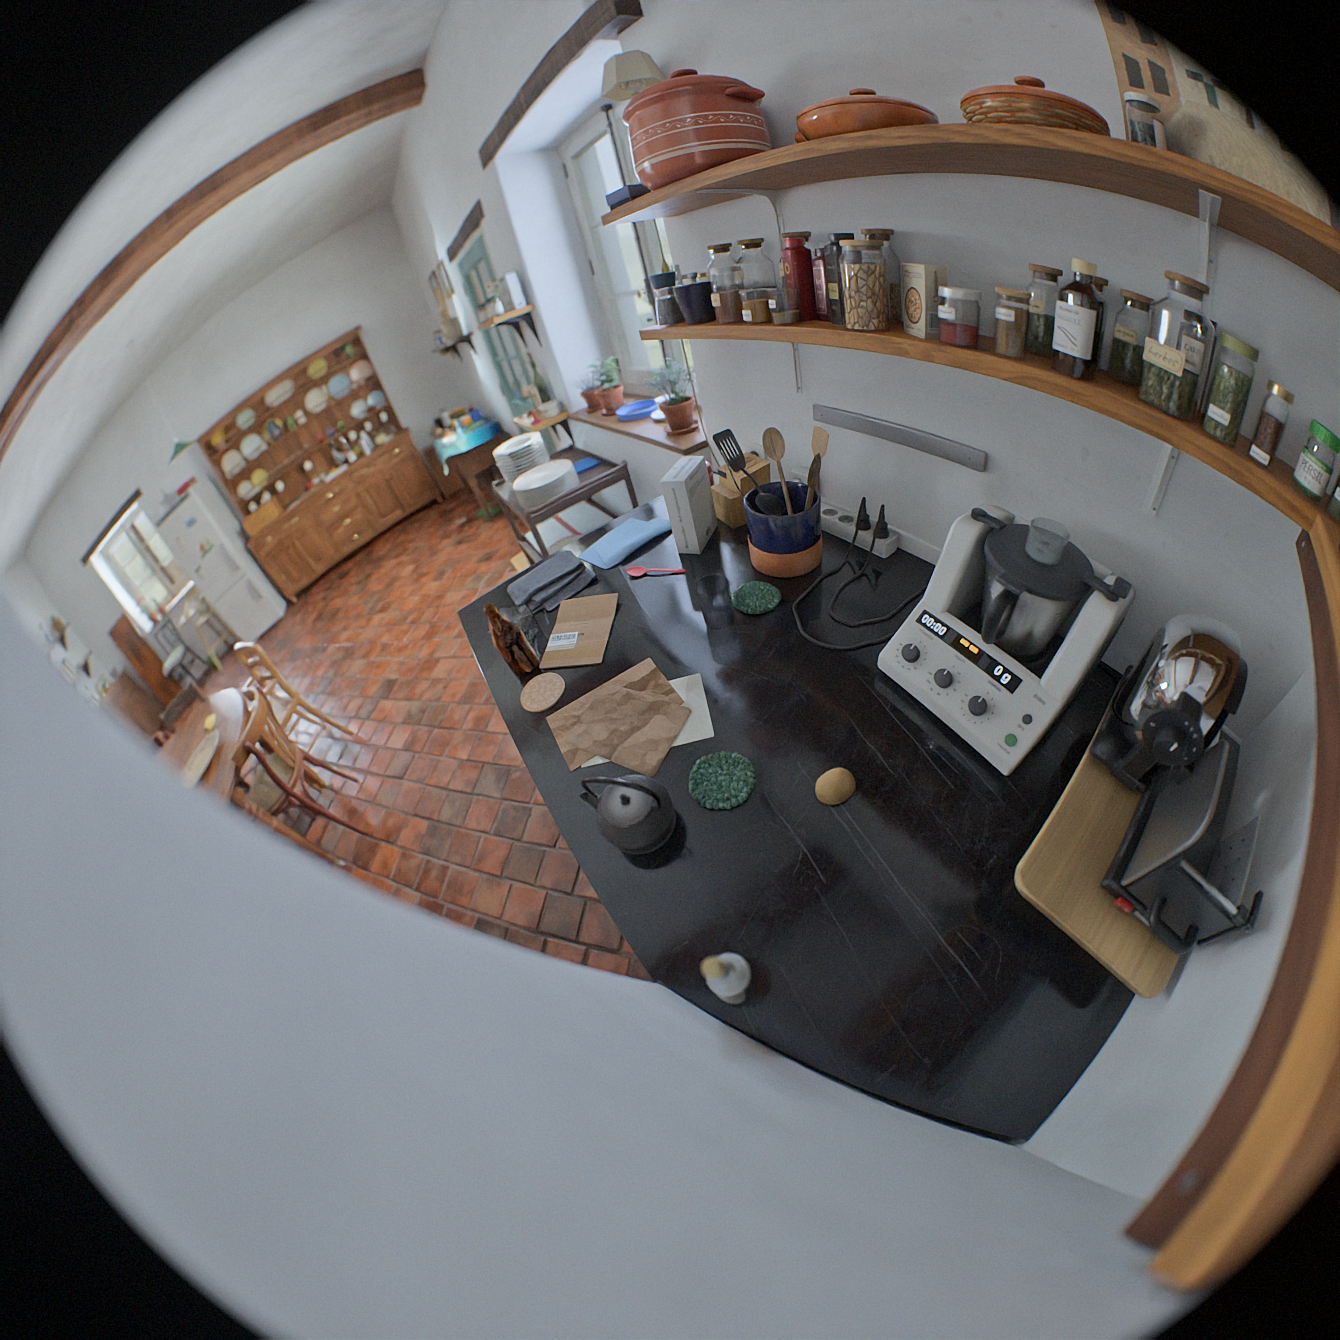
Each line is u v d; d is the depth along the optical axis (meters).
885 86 0.270
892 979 0.481
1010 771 0.593
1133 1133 0.163
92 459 1.359
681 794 0.710
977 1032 0.408
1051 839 0.460
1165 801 0.376
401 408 3.779
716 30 0.266
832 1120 0.226
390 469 3.735
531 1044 0.129
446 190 1.355
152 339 1.105
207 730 1.323
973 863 0.551
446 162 1.138
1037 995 0.413
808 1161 0.134
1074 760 0.604
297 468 3.355
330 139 0.657
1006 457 0.665
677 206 0.646
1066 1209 0.092
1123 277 0.294
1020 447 0.630
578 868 1.545
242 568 3.020
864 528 1.003
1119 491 0.519
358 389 3.338
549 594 1.089
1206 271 0.178
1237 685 0.302
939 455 0.767
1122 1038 0.312
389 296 2.922
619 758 0.769
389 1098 0.053
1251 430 0.265
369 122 0.720
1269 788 0.322
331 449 3.408
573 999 0.223
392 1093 0.056
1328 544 0.143
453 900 1.512
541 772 0.780
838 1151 0.160
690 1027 0.347
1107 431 0.479
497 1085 0.087
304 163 0.781
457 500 4.204
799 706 0.778
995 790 0.610
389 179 1.713
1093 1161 0.173
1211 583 0.443
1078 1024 0.368
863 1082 0.404
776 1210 0.081
